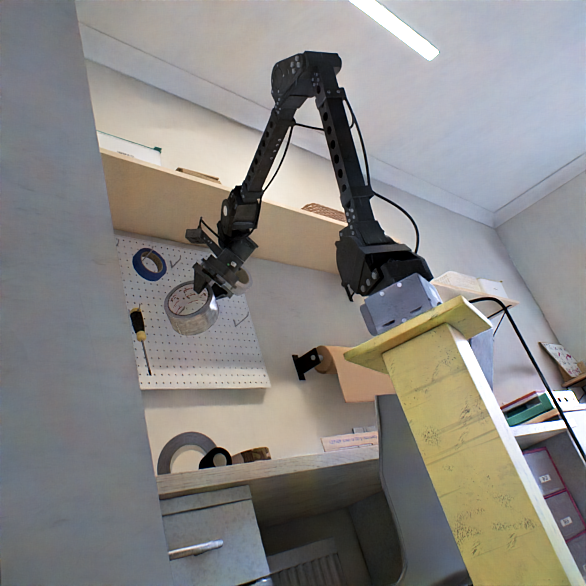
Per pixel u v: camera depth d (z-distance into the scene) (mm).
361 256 909
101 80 2460
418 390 785
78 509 514
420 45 3101
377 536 1921
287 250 2523
